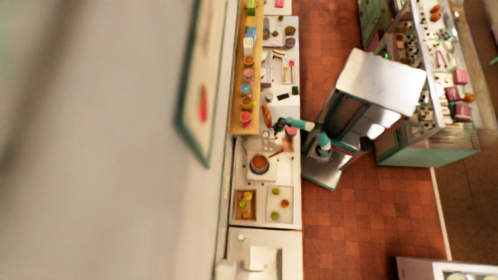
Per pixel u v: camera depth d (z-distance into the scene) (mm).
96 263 401
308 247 3004
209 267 1448
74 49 297
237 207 2324
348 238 3016
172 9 687
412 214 3072
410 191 3167
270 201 2332
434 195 3135
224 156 1815
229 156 2152
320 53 3954
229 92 1996
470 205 3074
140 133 533
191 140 856
